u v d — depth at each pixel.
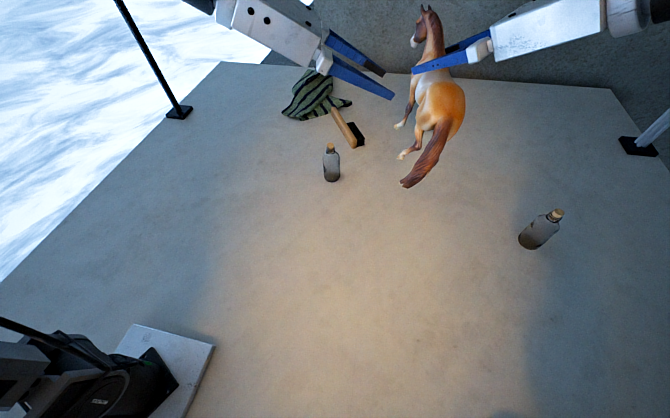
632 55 0.806
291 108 0.840
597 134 0.722
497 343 0.431
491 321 0.451
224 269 0.528
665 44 0.770
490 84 0.891
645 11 0.206
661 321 0.441
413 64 0.974
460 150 0.706
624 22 0.207
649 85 0.853
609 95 0.827
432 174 0.658
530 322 0.448
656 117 0.918
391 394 0.397
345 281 0.504
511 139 0.724
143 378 0.363
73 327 0.473
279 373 0.419
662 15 0.196
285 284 0.505
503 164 0.669
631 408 0.376
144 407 0.377
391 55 0.968
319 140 0.753
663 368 0.402
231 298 0.493
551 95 0.839
